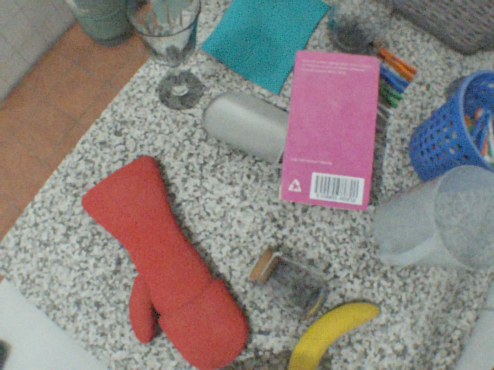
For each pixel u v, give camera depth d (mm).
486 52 486
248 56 472
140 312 356
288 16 490
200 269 369
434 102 456
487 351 273
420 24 488
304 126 371
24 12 1290
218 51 466
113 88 1479
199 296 362
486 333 293
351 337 366
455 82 451
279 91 458
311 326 352
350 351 361
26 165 1374
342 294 381
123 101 458
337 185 359
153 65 475
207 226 406
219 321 353
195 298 360
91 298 381
